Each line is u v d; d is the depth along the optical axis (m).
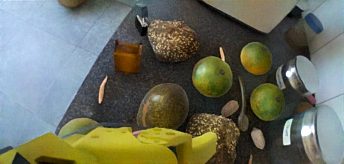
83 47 1.186
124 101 0.306
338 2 0.462
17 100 0.888
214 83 0.308
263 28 0.468
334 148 0.231
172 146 0.083
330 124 0.251
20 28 1.089
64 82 1.041
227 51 0.426
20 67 0.978
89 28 1.266
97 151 0.067
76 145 0.067
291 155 0.273
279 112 0.324
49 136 0.058
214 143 0.127
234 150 0.302
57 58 1.092
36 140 0.051
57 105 0.966
